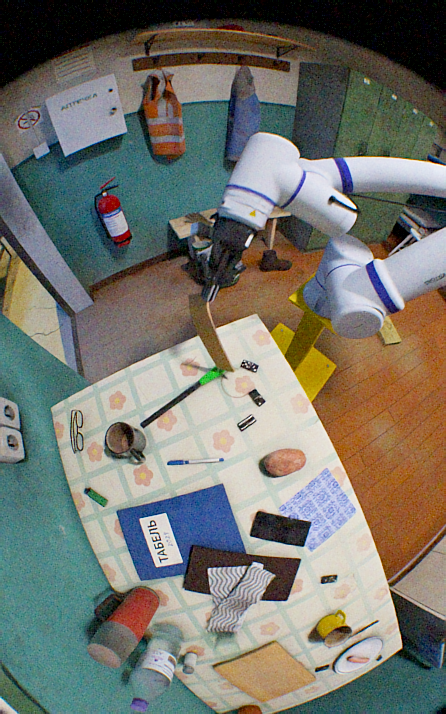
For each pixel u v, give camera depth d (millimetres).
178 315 1621
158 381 666
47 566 338
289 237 1832
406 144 583
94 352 1559
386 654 333
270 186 283
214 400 645
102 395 659
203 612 469
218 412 635
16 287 1909
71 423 606
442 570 680
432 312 1642
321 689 311
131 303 1677
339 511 543
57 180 740
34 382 615
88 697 120
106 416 639
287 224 1734
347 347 1518
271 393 647
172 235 1602
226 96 555
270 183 279
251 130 783
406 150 647
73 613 306
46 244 1012
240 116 675
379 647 349
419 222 1488
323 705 400
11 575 230
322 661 374
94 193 973
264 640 429
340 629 401
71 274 1338
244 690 333
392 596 850
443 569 680
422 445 1286
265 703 306
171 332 1579
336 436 1340
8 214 655
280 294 1660
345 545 512
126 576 502
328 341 1533
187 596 486
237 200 303
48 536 401
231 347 691
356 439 1328
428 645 330
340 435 1341
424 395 1395
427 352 1505
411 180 232
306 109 614
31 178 612
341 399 1408
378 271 439
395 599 815
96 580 463
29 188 665
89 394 661
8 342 513
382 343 1522
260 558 489
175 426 627
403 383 1428
